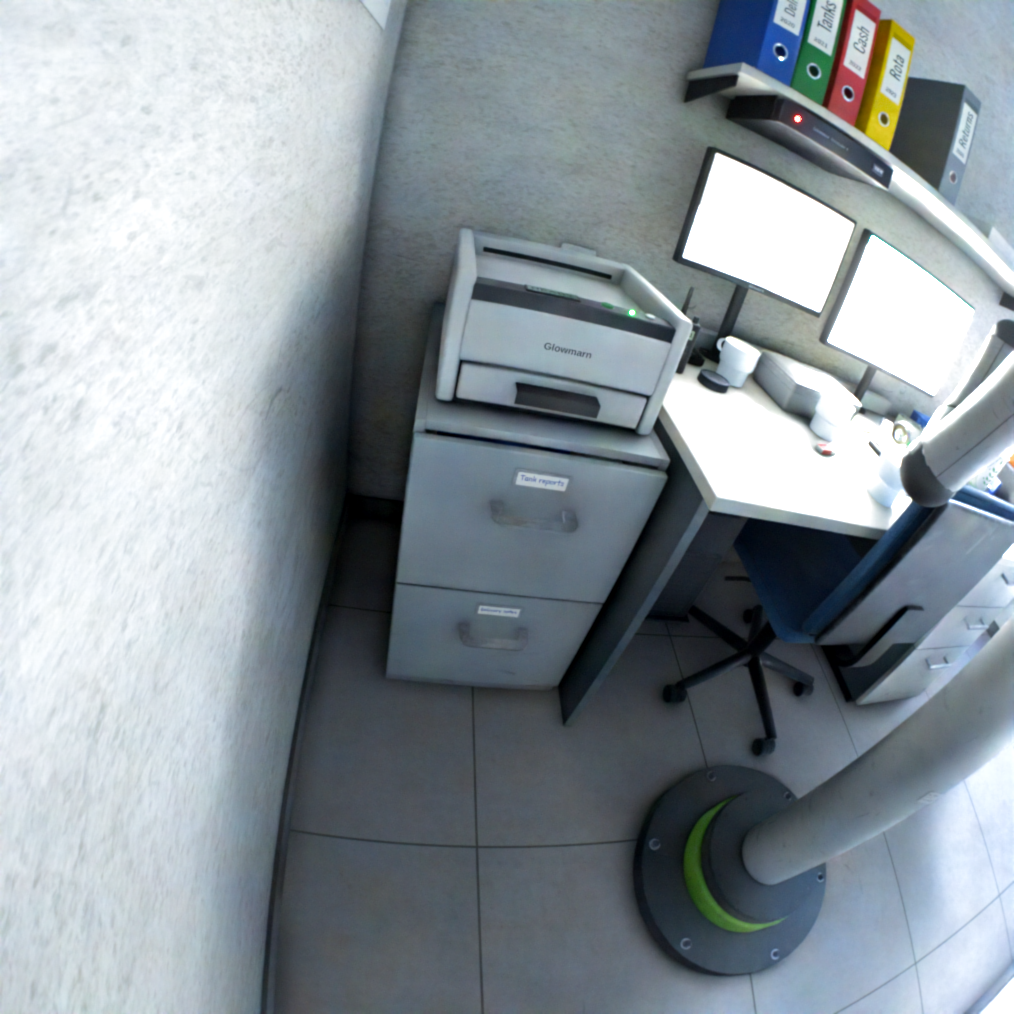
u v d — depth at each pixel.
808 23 0.495
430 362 0.899
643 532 0.922
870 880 0.885
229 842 0.505
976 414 0.397
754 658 1.295
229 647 0.528
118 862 0.241
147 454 0.300
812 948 0.755
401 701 1.155
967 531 0.634
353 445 1.429
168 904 0.306
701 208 0.896
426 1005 0.650
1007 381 0.341
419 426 0.754
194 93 0.217
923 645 1.108
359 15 0.459
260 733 0.682
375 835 0.903
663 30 0.725
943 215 0.758
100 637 0.253
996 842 0.913
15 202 0.118
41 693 0.187
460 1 0.696
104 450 0.244
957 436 0.431
